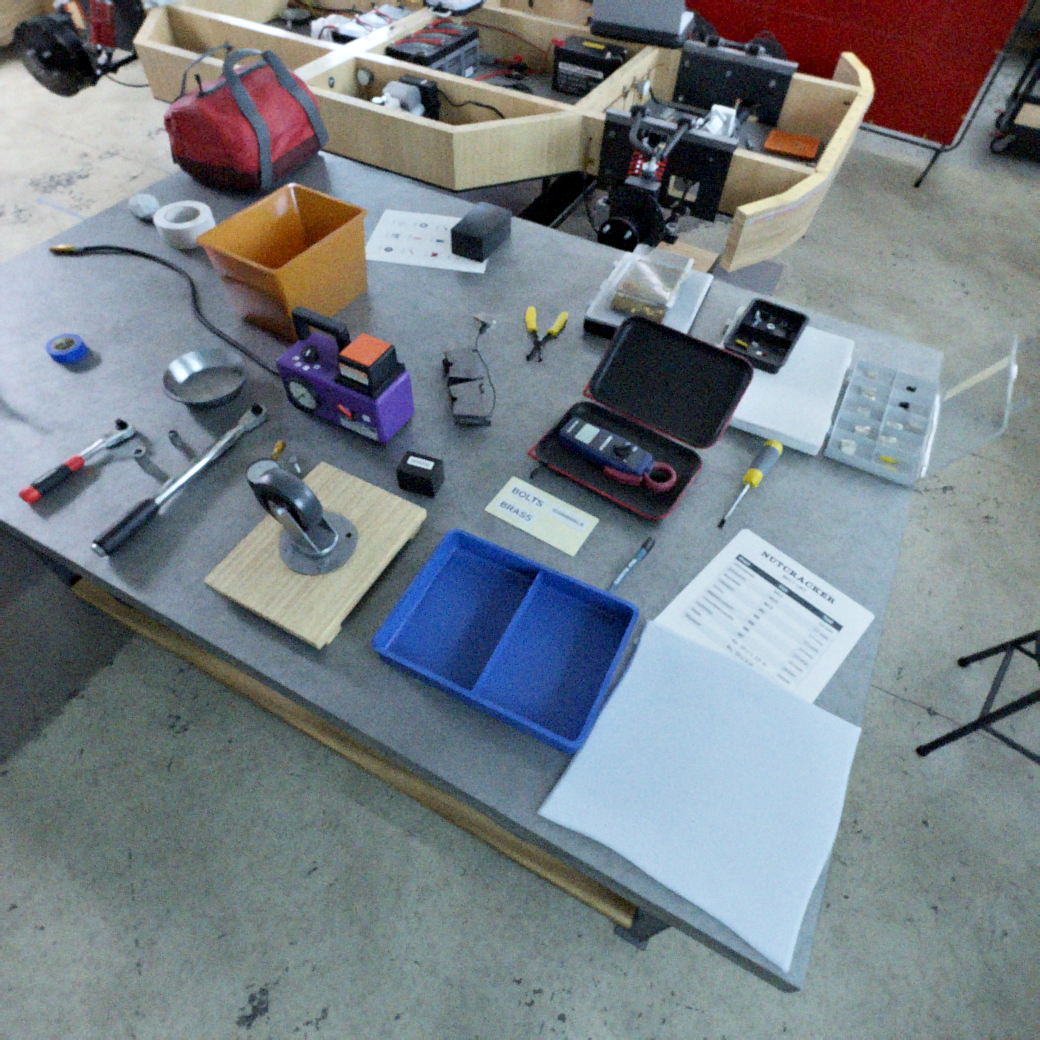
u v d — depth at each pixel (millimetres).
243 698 1745
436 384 1223
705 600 961
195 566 966
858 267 3116
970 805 1647
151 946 1409
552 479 1093
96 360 1229
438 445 1130
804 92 2532
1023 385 2638
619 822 770
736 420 1168
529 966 1412
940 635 1936
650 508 1058
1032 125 3800
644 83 2613
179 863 1506
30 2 3002
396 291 1394
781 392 1207
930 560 2099
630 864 748
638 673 884
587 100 2310
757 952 702
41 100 3885
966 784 1678
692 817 777
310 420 1155
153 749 1657
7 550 1996
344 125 2296
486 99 2363
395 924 1449
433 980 1391
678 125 2116
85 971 1379
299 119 1625
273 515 932
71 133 3647
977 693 1830
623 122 2190
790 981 687
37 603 1892
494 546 952
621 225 2011
